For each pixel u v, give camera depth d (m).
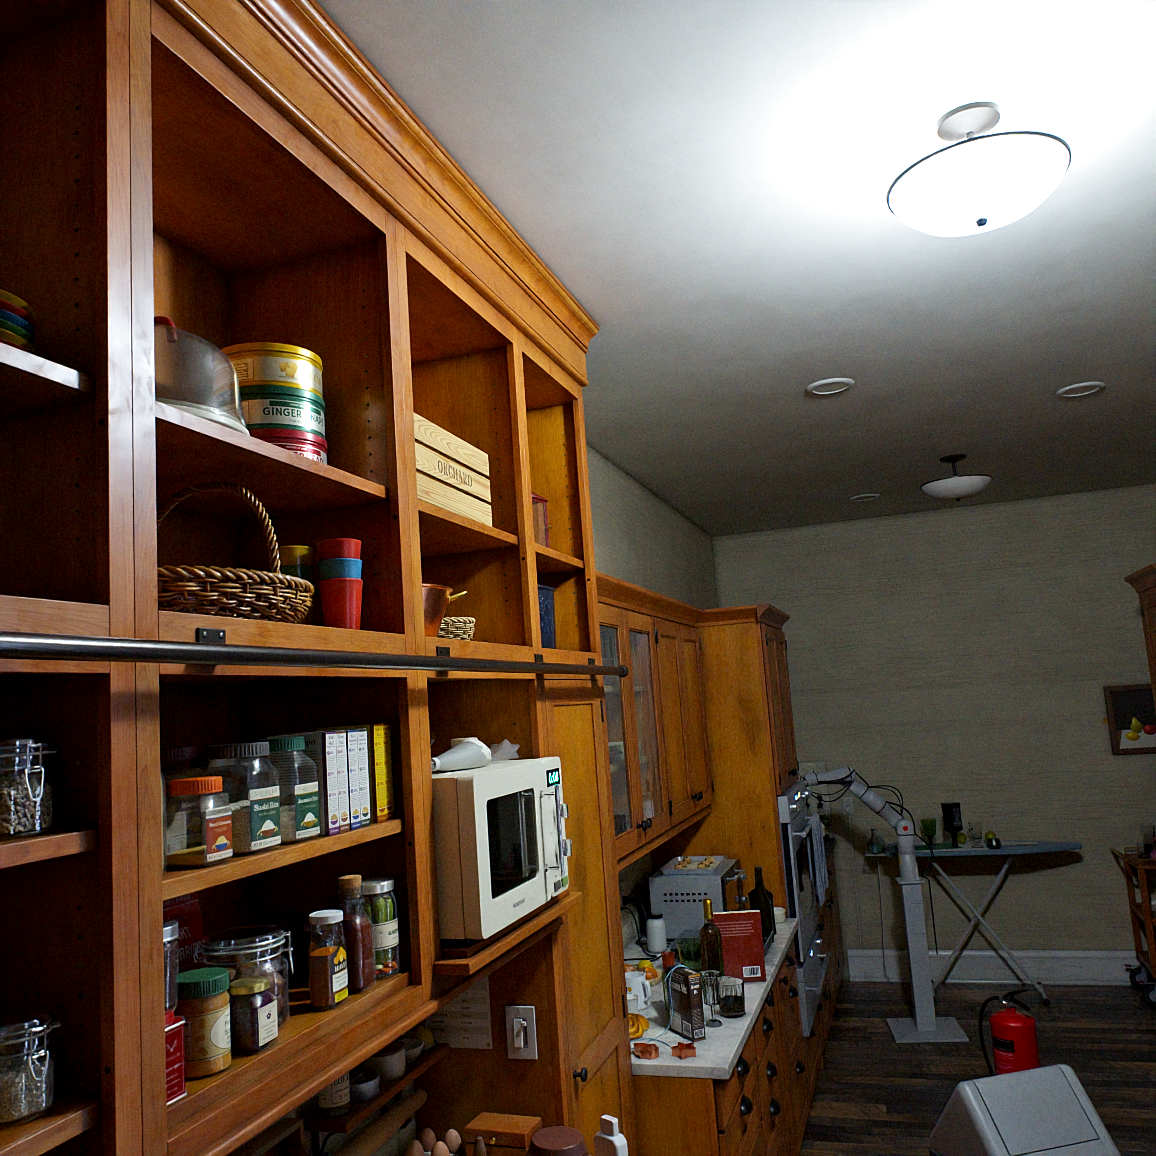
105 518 1.125
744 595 6.977
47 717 1.146
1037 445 4.971
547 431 2.997
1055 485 6.067
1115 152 2.196
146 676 1.152
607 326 3.008
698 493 5.558
